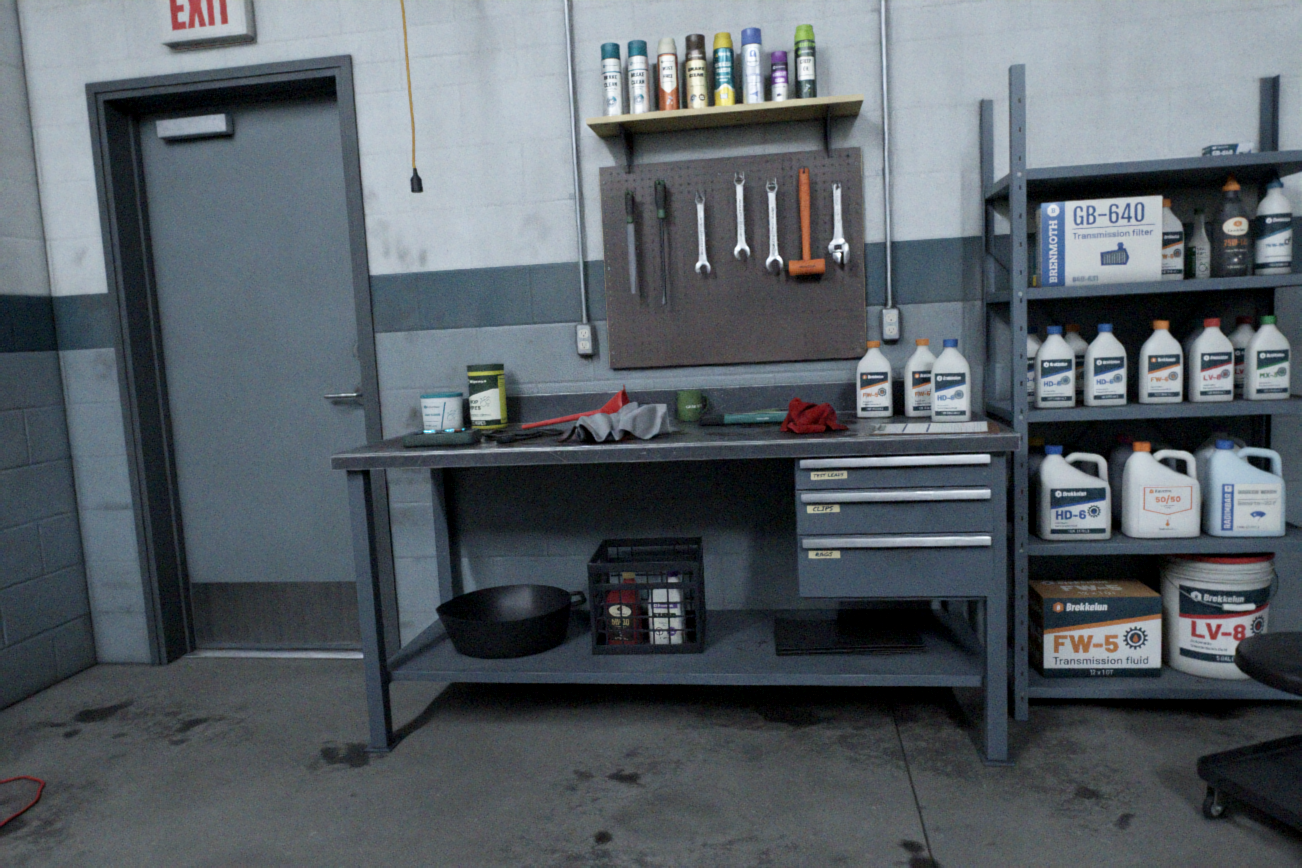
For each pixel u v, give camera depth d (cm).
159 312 349.8
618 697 296.5
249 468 352.0
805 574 240.9
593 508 317.0
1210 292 279.0
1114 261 251.9
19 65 326.9
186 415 353.3
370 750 265.2
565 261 308.1
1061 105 279.0
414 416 322.8
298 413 346.2
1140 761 236.3
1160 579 274.5
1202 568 258.5
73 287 336.9
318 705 302.3
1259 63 269.4
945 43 281.9
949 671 246.6
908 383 270.9
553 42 299.8
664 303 294.5
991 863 195.6
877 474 234.9
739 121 288.6
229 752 269.7
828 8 285.8
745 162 292.9
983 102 278.7
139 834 225.3
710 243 297.7
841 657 261.3
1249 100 271.0
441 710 293.2
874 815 217.4
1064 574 295.7
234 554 357.5
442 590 321.4
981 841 204.1
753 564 310.9
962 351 292.2
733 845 207.8
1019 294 249.2
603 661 268.0
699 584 269.9
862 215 289.9
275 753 267.6
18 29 326.9
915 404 270.6
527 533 321.7
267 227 339.0
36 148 332.5
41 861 214.9
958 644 266.7
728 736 263.9
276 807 235.6
